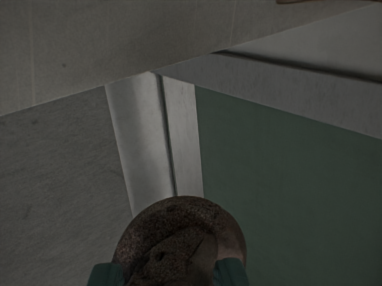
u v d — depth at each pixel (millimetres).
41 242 1155
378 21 445
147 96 1247
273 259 1150
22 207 1073
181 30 227
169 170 1441
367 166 761
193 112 1178
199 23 235
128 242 171
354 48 482
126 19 198
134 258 173
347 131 766
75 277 1297
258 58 617
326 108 533
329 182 856
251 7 263
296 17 305
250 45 620
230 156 1117
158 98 1283
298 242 1025
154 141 1337
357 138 754
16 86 171
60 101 1046
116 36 198
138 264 172
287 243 1065
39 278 1194
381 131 481
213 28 245
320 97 533
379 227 796
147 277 154
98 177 1224
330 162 832
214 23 244
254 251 1217
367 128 494
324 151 833
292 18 302
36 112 1009
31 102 178
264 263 1198
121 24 197
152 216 166
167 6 214
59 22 175
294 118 864
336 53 504
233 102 1011
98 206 1264
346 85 494
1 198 1021
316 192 900
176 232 166
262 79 608
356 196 812
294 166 924
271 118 922
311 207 933
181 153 1340
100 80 200
